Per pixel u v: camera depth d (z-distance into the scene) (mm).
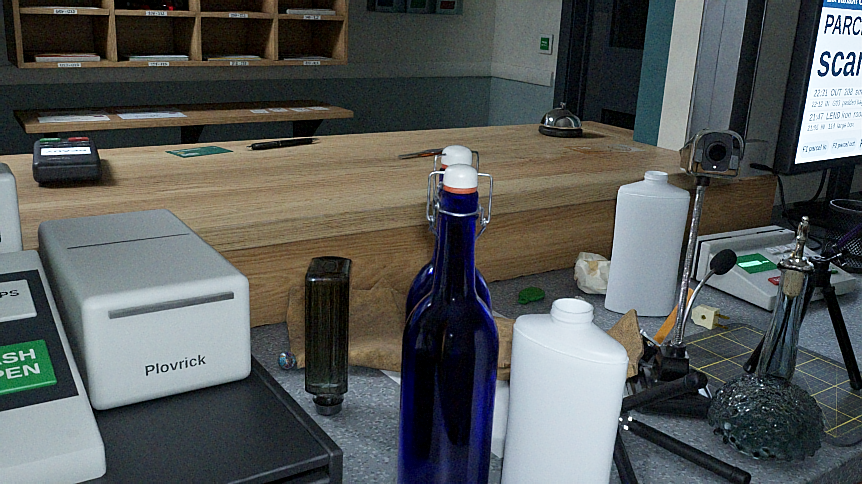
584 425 515
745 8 1263
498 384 798
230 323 537
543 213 1104
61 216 836
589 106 3479
